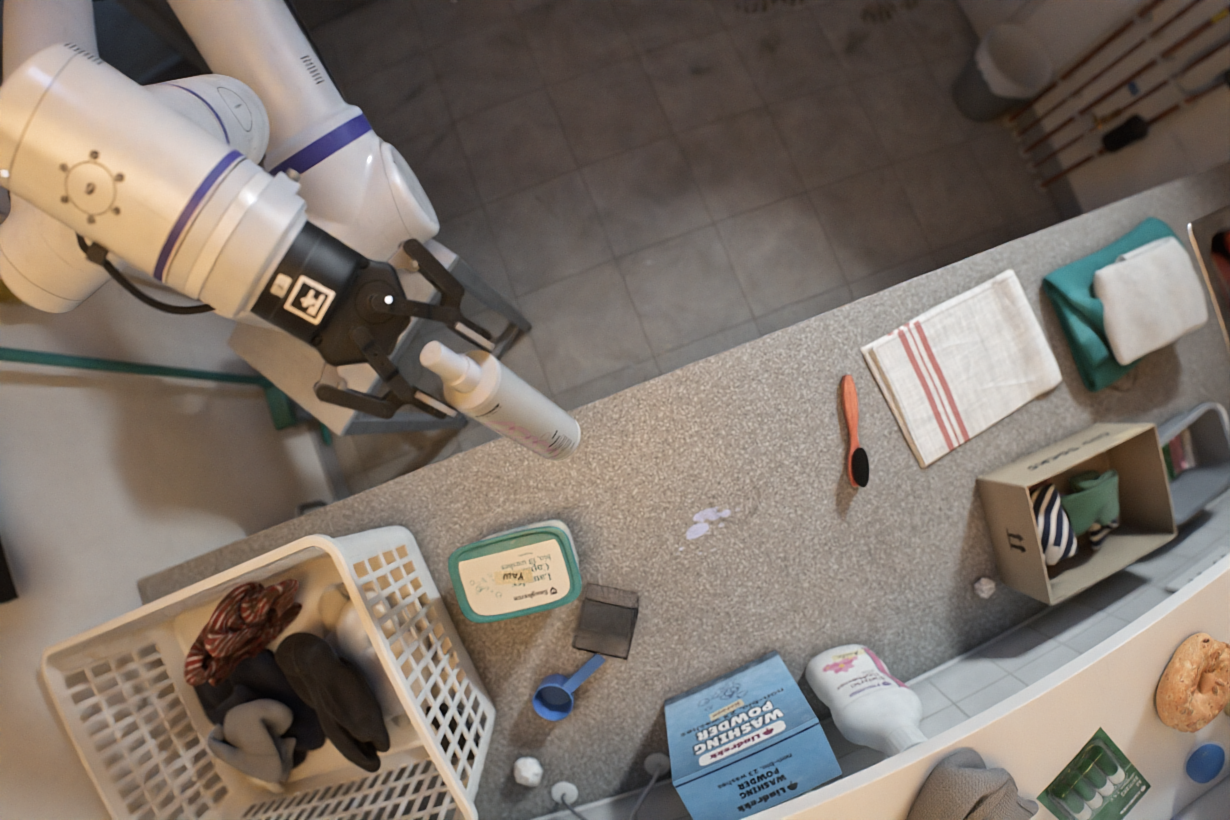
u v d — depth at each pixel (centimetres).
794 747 61.1
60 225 33.2
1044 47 149.9
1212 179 85.5
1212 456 78.9
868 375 84.2
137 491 92.4
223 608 64.2
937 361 83.7
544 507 83.5
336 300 34.8
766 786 60.9
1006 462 83.6
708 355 175.6
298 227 33.1
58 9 37.3
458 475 83.8
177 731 78.9
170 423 107.9
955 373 83.6
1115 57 128.9
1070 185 168.0
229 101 36.6
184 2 52.4
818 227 177.0
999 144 178.1
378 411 40.0
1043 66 152.4
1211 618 38.5
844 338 84.4
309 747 76.8
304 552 64.0
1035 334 82.2
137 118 25.4
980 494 83.1
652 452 83.8
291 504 143.2
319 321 34.8
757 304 176.1
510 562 71.7
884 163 177.8
